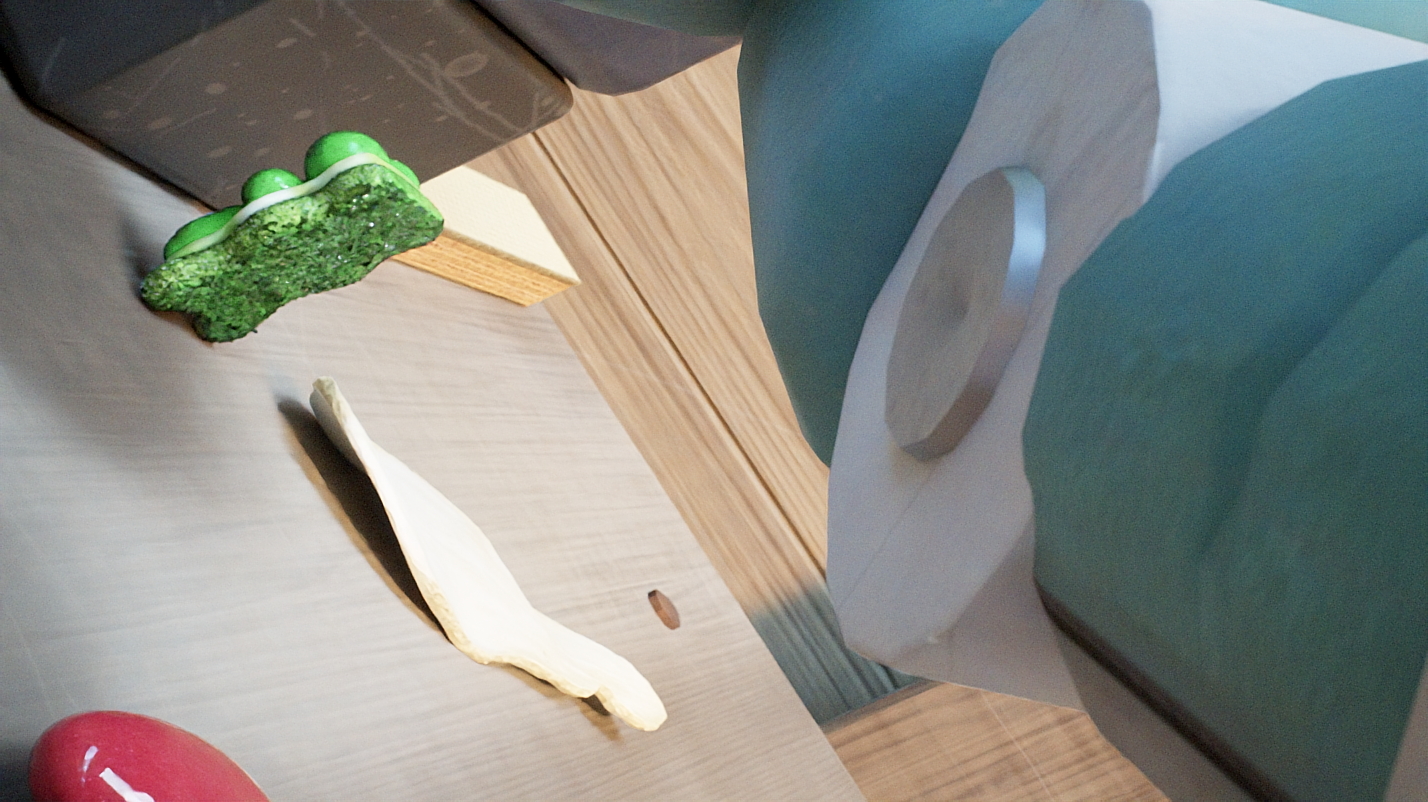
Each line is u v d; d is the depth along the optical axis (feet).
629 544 1.601
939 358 0.215
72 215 1.112
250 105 1.190
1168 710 0.171
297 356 1.261
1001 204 0.212
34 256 1.049
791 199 0.242
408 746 1.087
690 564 1.707
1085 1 0.214
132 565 0.956
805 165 0.241
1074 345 0.188
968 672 0.209
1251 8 0.210
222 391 1.144
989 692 1.816
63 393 0.994
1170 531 0.167
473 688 1.199
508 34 1.238
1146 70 0.199
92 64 1.127
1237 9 0.209
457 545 1.233
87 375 1.024
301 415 1.215
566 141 2.012
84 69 1.128
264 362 1.214
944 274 0.219
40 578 0.886
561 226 2.011
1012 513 0.196
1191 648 0.165
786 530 1.986
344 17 1.155
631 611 1.514
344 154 1.115
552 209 2.012
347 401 1.287
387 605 1.165
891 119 0.234
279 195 1.114
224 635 0.991
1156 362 0.174
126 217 1.168
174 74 1.146
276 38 1.150
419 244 1.151
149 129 1.177
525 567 1.383
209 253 1.117
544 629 1.287
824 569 1.981
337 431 1.205
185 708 0.924
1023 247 0.206
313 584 1.102
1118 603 0.178
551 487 1.522
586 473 1.612
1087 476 0.181
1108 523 0.178
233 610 1.012
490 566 1.262
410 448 1.331
